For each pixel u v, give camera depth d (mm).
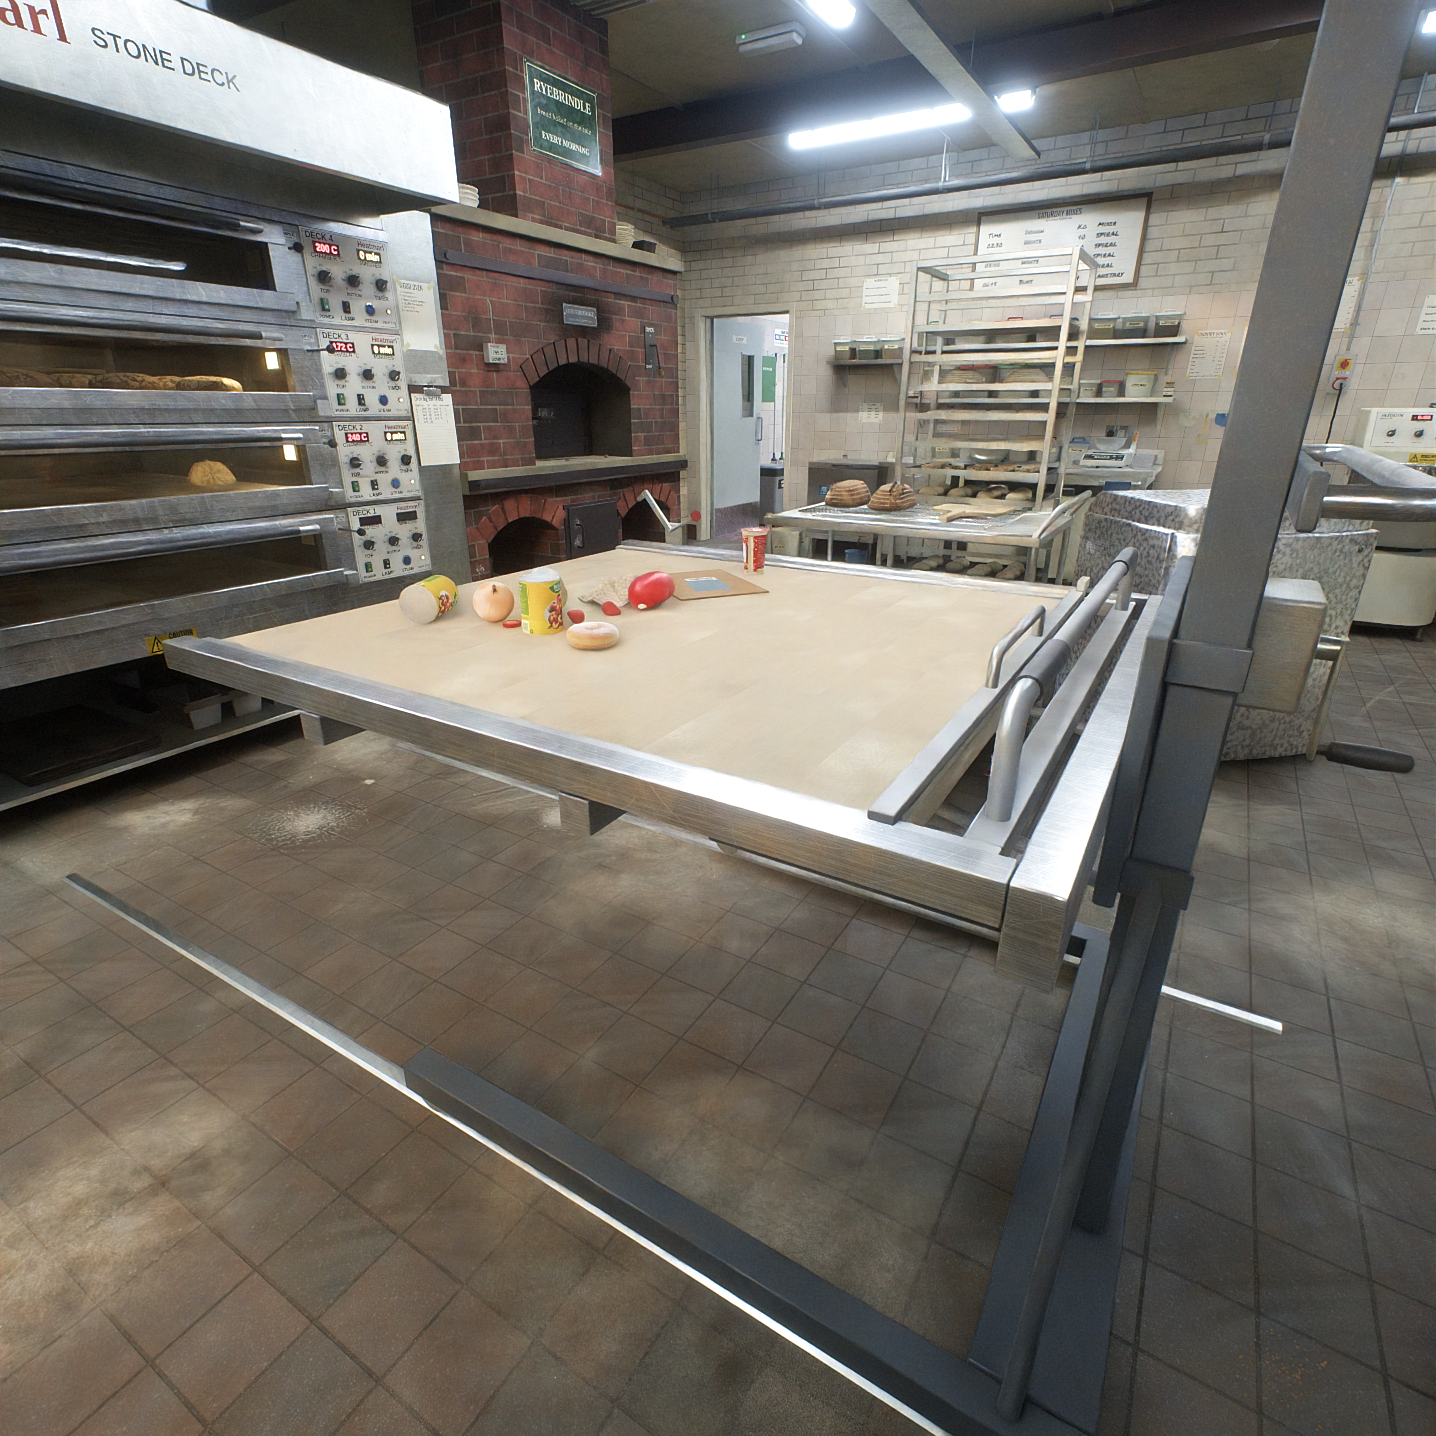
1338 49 717
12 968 1967
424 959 1994
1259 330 802
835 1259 1303
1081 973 1804
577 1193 1362
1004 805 805
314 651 1376
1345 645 1042
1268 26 3591
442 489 3564
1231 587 881
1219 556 878
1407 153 4736
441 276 3358
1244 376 819
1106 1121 1169
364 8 3807
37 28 1865
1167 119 5231
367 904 2211
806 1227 1352
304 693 1189
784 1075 1654
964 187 5610
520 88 3543
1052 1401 1038
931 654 1373
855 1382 1143
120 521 2534
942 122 5280
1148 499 2925
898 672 1281
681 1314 1225
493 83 3515
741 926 2121
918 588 1863
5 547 2311
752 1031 1768
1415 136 4700
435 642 1431
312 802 2771
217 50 2166
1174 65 4423
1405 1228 1365
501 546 4499
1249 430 830
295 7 3810
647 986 1903
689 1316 1222
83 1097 1605
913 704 1145
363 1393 1131
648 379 4639
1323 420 5291
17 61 1847
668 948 2035
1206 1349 1188
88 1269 1293
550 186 3786
